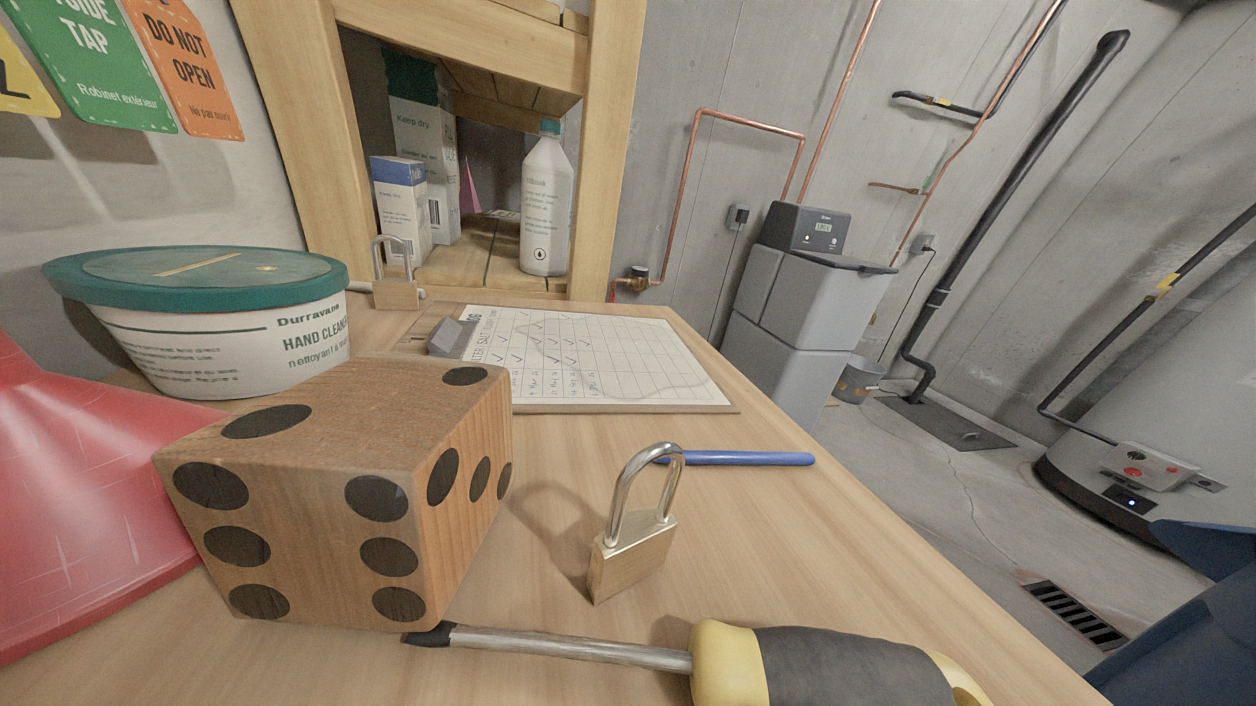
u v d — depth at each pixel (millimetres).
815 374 1463
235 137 275
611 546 145
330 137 399
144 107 218
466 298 459
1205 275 1747
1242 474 1359
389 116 737
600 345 388
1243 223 1338
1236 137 1726
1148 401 1508
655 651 134
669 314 536
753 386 367
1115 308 1927
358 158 425
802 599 175
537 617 149
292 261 262
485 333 369
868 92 1554
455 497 132
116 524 140
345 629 138
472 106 1091
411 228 515
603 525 191
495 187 1290
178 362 215
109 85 204
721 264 1735
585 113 461
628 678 137
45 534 132
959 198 1996
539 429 252
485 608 149
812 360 1416
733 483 236
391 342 328
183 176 295
